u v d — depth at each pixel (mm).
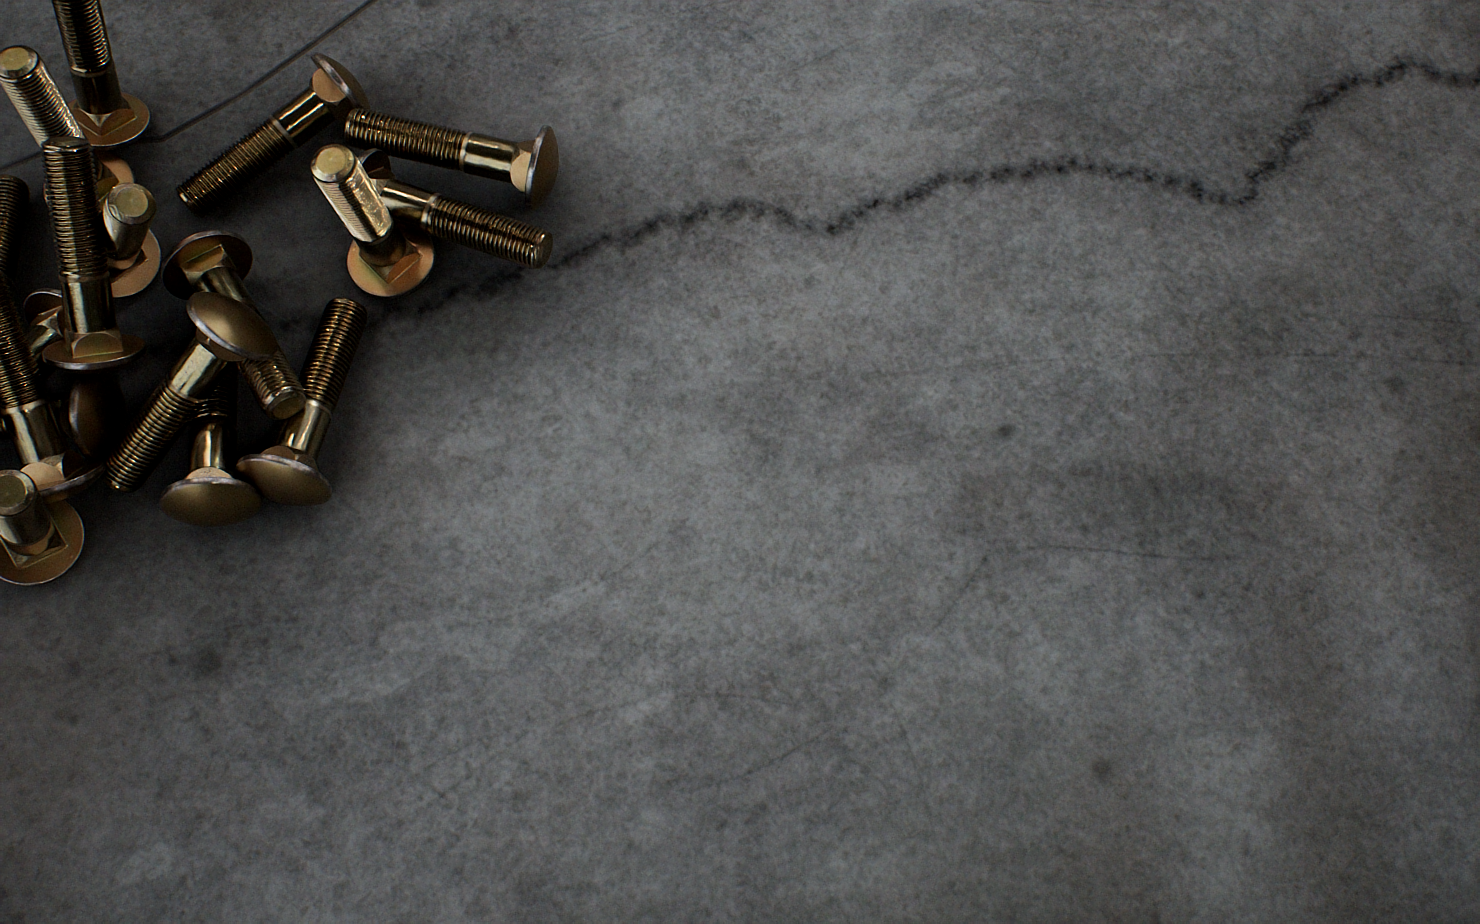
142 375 373
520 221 375
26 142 398
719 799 337
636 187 399
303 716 342
